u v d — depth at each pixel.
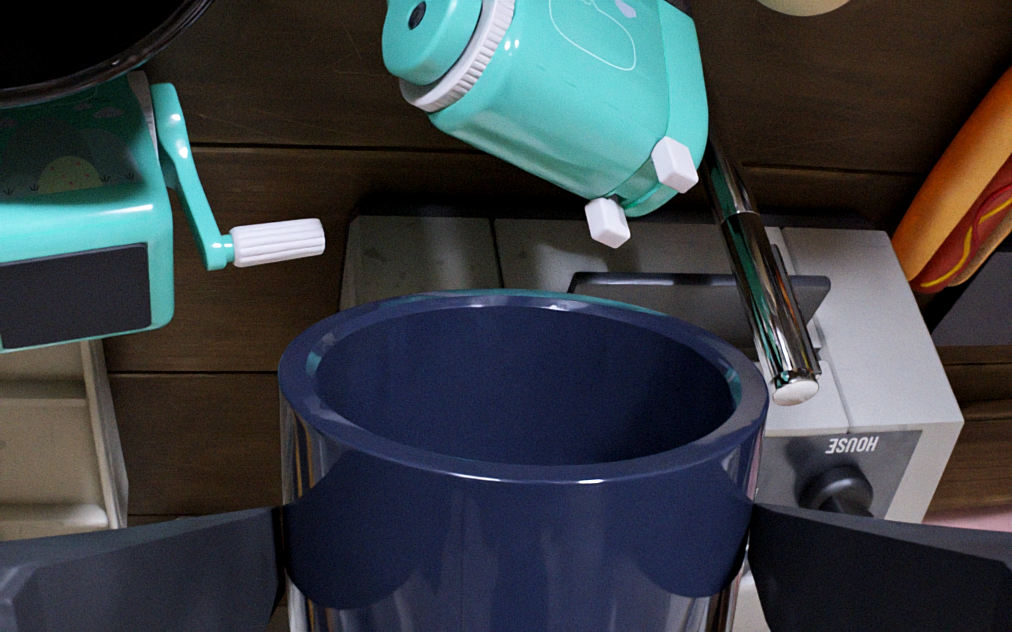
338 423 0.148
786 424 0.376
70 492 0.479
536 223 0.409
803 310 0.379
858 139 0.423
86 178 0.287
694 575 0.150
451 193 0.416
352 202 0.412
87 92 0.314
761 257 0.321
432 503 0.138
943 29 0.380
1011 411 0.620
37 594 0.098
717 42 0.373
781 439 0.376
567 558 0.140
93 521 0.482
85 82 0.238
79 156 0.292
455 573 0.141
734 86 0.391
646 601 0.146
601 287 0.351
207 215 0.318
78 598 0.105
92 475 0.473
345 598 0.151
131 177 0.291
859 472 0.390
